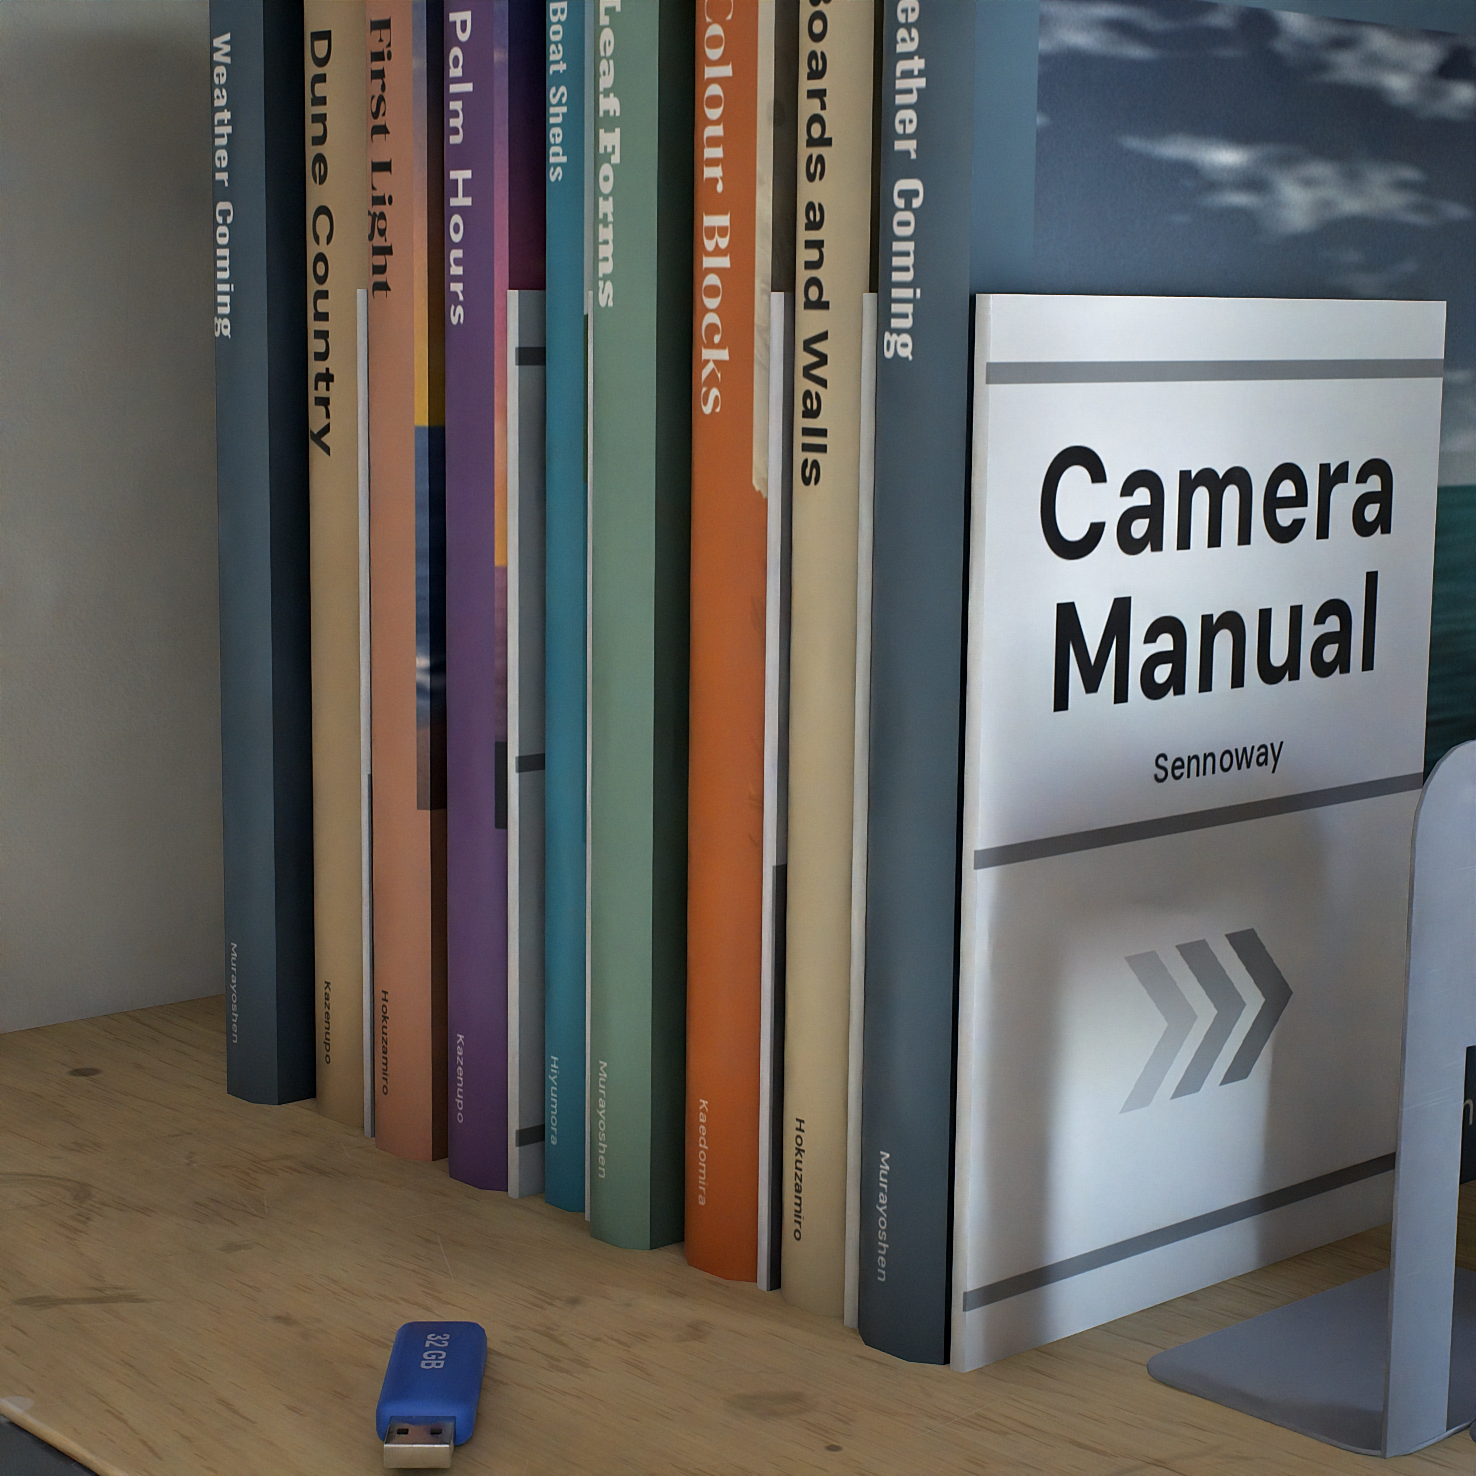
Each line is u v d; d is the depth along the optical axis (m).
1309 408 0.594
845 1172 0.581
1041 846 0.553
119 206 0.825
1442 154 0.624
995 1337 0.561
